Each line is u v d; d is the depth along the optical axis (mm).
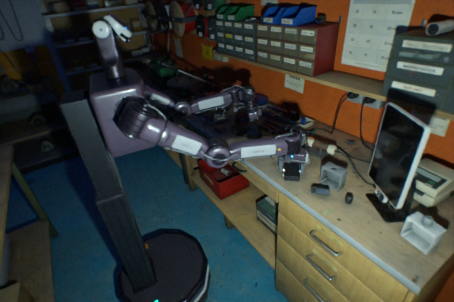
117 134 926
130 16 3448
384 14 1102
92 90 870
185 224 2133
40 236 1911
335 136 1427
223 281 1698
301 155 1084
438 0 945
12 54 2976
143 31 3262
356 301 988
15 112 3186
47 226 1989
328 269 1066
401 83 988
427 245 828
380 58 1175
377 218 937
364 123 1356
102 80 960
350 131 1444
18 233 1955
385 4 1086
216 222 2122
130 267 1331
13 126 3096
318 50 1267
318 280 1154
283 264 1379
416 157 750
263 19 1478
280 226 1272
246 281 1684
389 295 842
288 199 1136
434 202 936
